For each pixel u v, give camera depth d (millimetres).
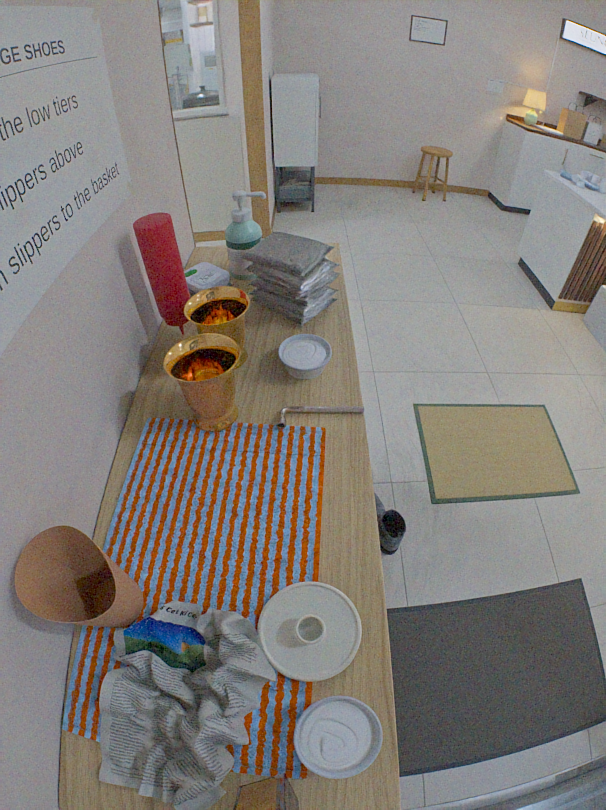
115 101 373
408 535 1320
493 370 1856
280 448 465
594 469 1481
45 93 241
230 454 458
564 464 1494
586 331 2116
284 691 295
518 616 1108
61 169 300
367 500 426
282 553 382
